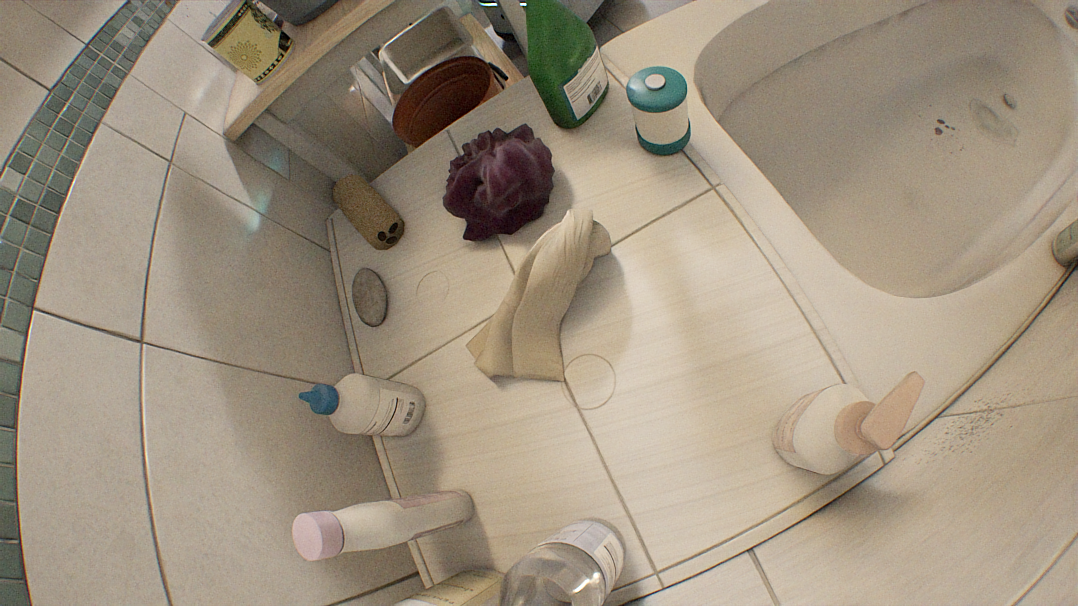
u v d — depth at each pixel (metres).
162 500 0.215
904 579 0.136
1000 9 0.513
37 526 0.108
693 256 0.426
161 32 0.374
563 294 0.421
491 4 1.244
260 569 0.263
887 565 0.159
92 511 0.155
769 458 0.348
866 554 0.188
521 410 0.448
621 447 0.401
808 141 0.838
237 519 0.272
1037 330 0.240
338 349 0.537
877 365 0.348
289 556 0.298
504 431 0.448
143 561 0.173
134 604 0.147
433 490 0.458
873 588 0.149
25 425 0.129
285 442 0.372
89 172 0.238
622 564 0.334
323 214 0.664
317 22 0.454
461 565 0.421
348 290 0.590
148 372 0.254
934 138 0.717
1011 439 0.155
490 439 0.451
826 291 0.388
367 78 1.345
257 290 0.436
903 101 0.765
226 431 0.310
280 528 0.308
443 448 0.467
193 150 0.403
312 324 0.509
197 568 0.211
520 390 0.454
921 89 0.747
